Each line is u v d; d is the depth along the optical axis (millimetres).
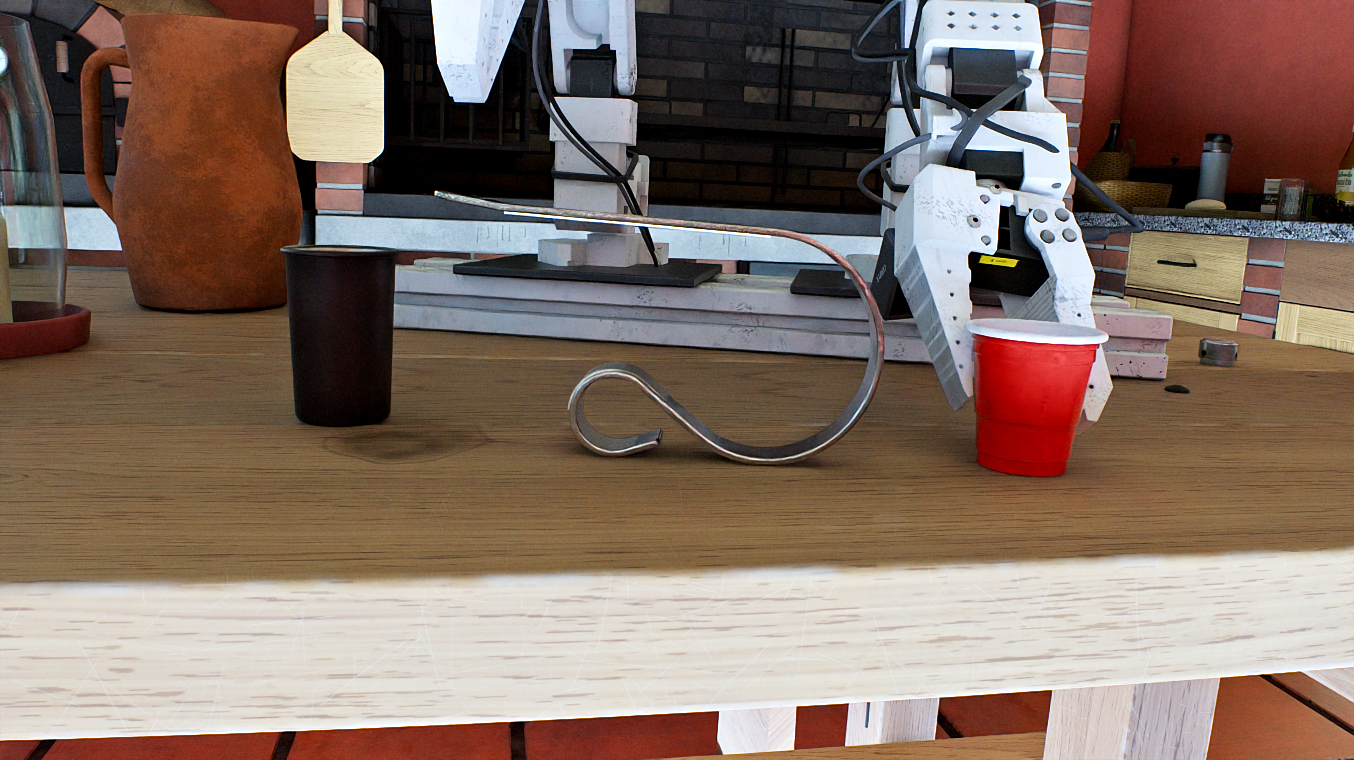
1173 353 737
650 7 3291
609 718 1653
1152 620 288
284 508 290
